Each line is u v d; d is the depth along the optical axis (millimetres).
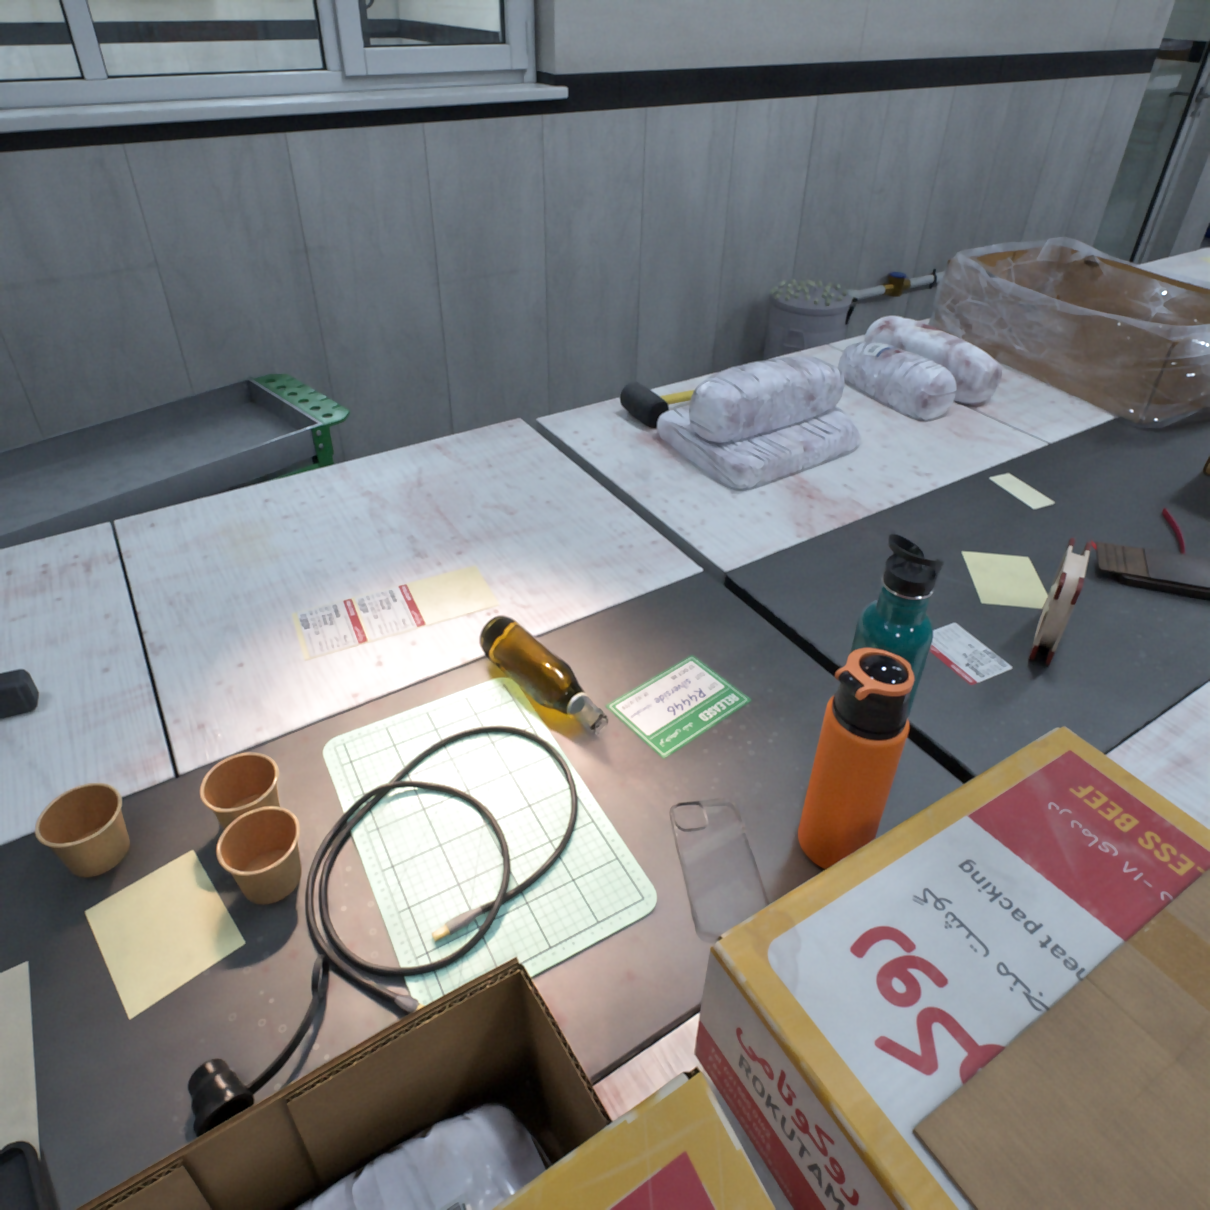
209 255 2242
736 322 3398
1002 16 3373
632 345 3166
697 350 3357
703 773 903
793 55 2928
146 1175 452
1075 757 698
